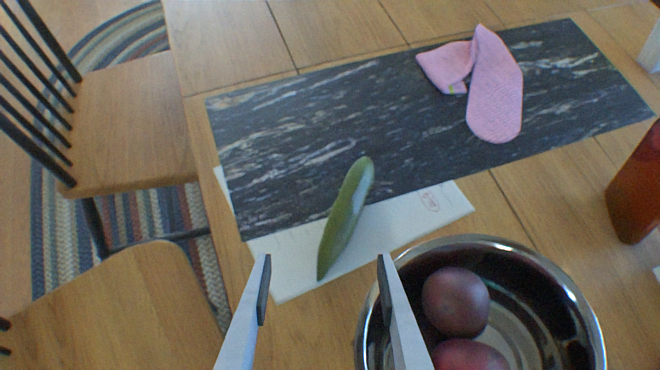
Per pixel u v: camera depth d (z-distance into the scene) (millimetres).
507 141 702
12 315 856
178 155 1066
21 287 1370
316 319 560
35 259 1417
